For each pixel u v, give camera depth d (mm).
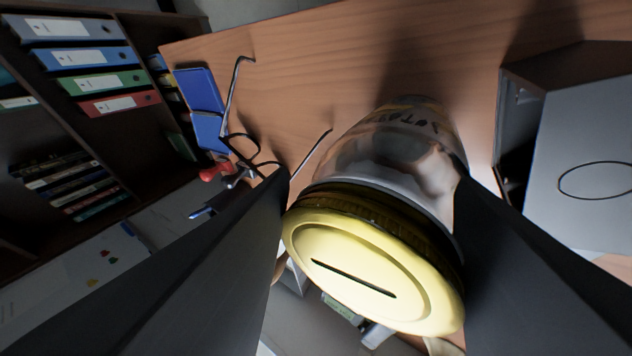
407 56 145
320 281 91
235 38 222
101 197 961
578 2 95
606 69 62
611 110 60
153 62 1049
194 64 291
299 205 63
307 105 221
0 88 777
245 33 211
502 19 111
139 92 945
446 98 147
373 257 53
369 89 174
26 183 760
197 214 364
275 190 66
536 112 124
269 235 65
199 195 1133
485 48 121
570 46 100
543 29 106
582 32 100
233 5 978
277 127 272
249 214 52
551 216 86
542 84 71
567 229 85
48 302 656
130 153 1188
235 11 991
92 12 765
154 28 1141
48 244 862
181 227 921
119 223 968
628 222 73
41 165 779
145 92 966
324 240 63
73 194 873
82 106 799
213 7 1050
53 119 884
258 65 226
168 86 1156
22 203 890
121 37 847
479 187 52
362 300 75
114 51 839
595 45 86
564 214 83
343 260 64
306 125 240
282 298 609
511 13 108
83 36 757
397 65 152
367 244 51
